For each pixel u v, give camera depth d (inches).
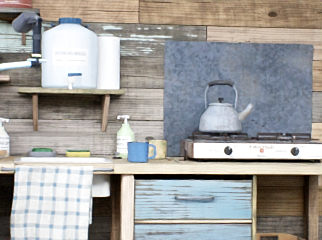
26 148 140.21
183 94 143.66
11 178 139.82
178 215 121.68
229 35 144.97
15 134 139.94
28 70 140.12
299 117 146.56
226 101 144.72
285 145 128.11
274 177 146.20
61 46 131.60
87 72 132.91
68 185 115.74
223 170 121.40
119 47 139.12
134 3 142.66
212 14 144.55
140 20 142.81
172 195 121.54
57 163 118.91
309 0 146.96
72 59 131.54
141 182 120.89
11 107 139.84
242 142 127.46
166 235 121.44
